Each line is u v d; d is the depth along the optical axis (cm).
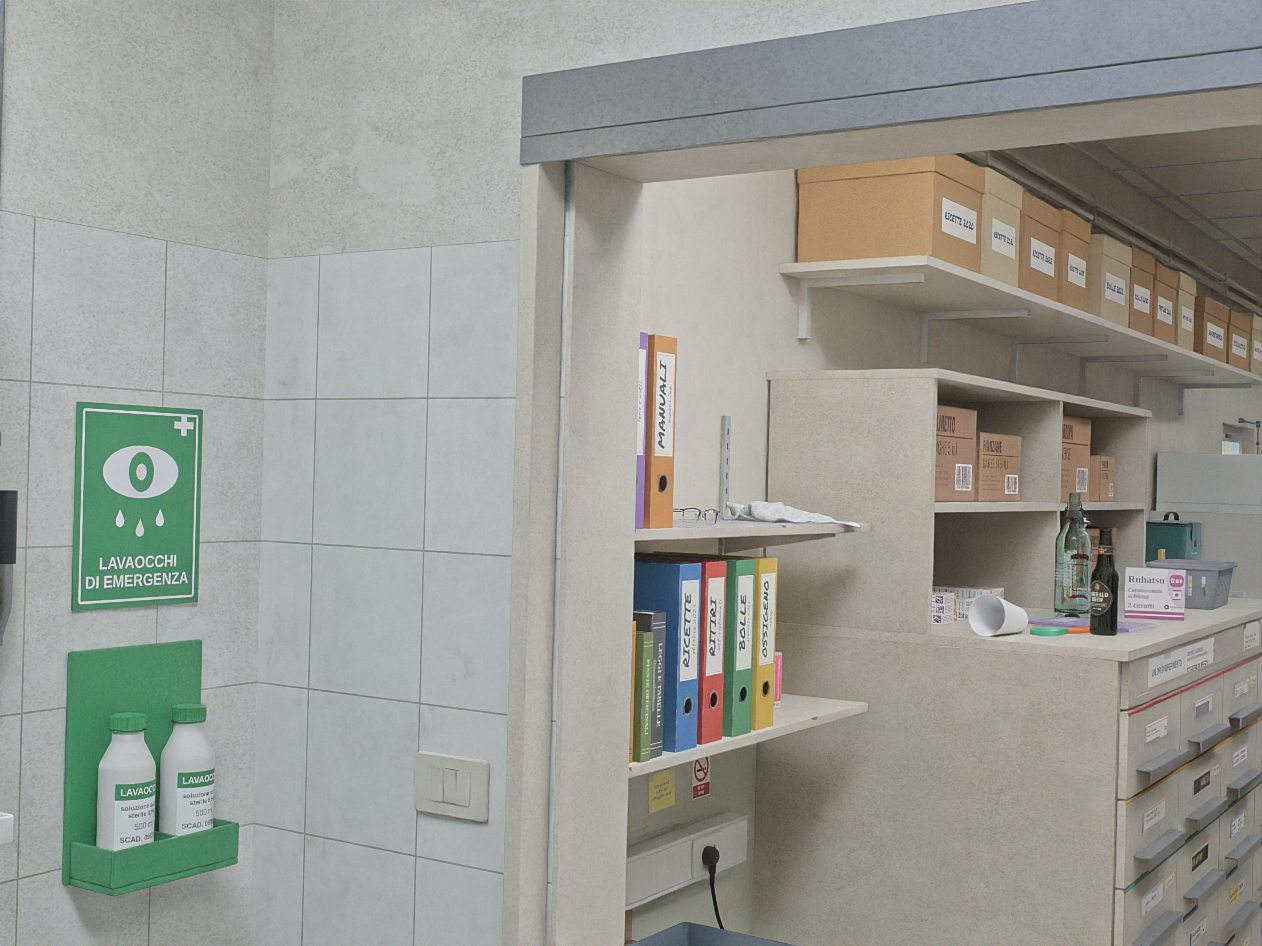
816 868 336.2
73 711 189.0
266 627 215.5
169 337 201.9
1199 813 350.0
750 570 279.2
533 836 185.6
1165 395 655.8
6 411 181.6
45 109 185.2
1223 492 623.1
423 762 198.8
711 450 324.6
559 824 187.7
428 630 199.6
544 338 185.3
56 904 188.9
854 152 178.8
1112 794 302.1
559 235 187.5
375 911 203.8
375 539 204.8
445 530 198.4
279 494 214.5
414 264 201.9
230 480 211.4
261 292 215.5
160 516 200.7
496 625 193.7
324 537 209.8
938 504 327.2
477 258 196.2
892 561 327.7
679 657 258.4
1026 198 385.8
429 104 200.9
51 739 187.8
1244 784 386.5
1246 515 615.5
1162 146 531.2
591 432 191.8
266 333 216.3
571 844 190.0
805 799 337.9
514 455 184.9
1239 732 394.7
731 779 335.2
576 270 188.3
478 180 196.3
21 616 183.9
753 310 339.2
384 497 204.1
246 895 215.5
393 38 204.4
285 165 214.8
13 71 181.4
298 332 213.0
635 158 185.3
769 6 174.1
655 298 304.3
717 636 270.1
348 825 206.6
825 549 336.2
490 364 194.8
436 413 199.5
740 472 335.7
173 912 204.5
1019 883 311.8
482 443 195.3
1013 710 313.0
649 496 249.7
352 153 208.1
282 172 215.1
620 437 197.5
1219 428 748.2
